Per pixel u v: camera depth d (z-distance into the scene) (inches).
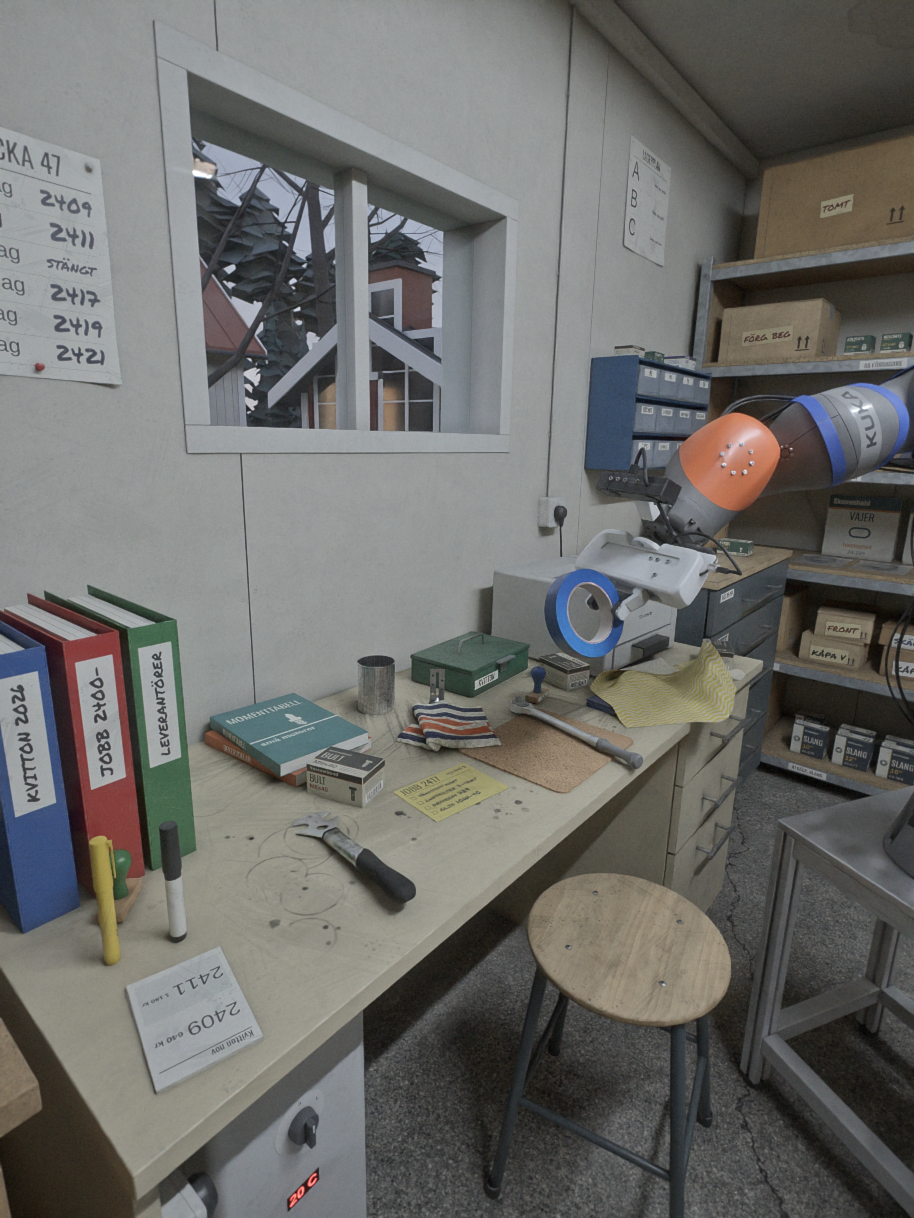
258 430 45.57
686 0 66.66
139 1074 21.88
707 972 40.04
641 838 58.33
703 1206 44.45
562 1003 52.04
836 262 84.33
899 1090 52.77
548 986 62.12
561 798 39.35
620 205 77.26
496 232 62.93
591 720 50.46
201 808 37.50
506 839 35.19
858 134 94.40
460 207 59.70
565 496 78.84
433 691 53.40
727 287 101.27
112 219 36.55
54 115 33.71
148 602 41.81
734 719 61.87
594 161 71.62
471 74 55.49
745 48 74.51
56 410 36.03
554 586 33.56
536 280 67.25
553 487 76.44
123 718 29.60
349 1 45.53
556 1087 52.42
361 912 29.56
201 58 38.57
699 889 64.58
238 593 46.71
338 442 51.08
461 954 65.76
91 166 34.95
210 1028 23.45
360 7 46.27
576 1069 53.96
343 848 32.95
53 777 27.70
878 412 35.52
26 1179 32.88
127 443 39.19
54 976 25.74
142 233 37.86
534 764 43.11
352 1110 35.26
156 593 42.11
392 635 59.71
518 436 69.43
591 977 39.49
